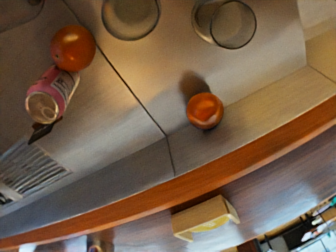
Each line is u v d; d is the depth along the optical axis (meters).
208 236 0.487
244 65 0.390
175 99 0.415
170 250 0.520
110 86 0.370
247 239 0.613
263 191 0.370
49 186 0.526
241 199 0.370
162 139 0.476
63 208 0.468
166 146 0.453
